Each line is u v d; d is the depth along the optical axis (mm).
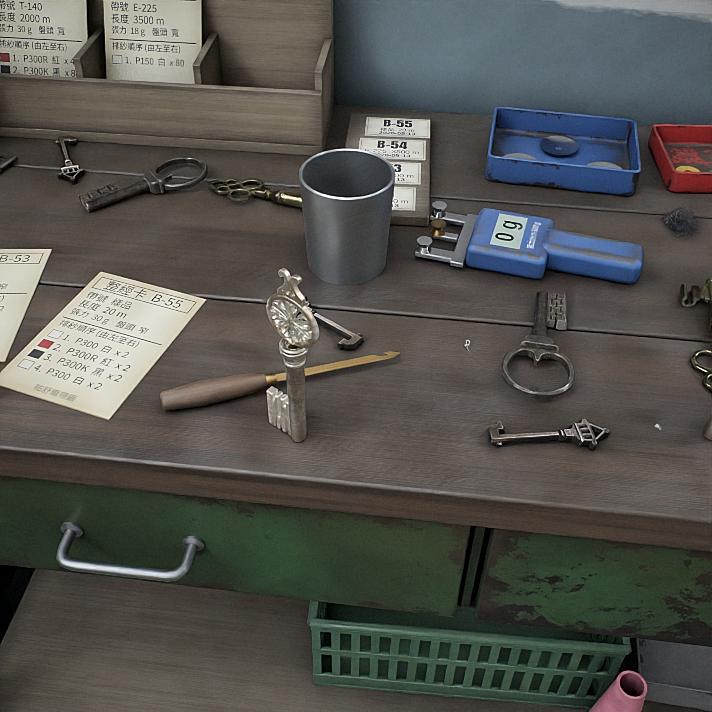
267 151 880
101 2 880
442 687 1029
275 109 846
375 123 904
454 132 918
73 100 863
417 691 1042
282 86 924
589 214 802
